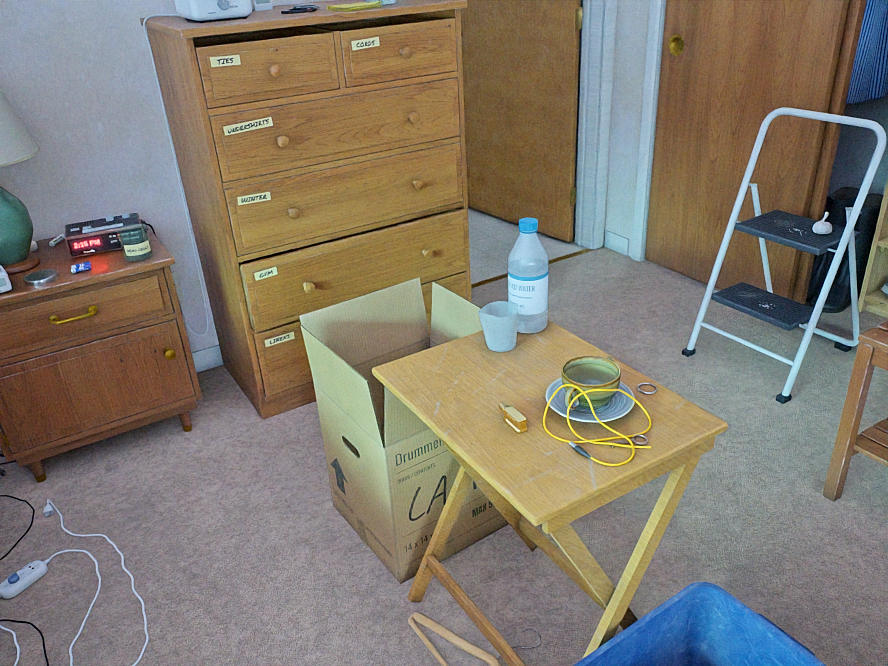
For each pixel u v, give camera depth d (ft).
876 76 9.184
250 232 7.237
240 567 6.274
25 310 6.589
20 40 6.987
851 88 8.922
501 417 4.266
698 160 10.089
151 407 7.574
